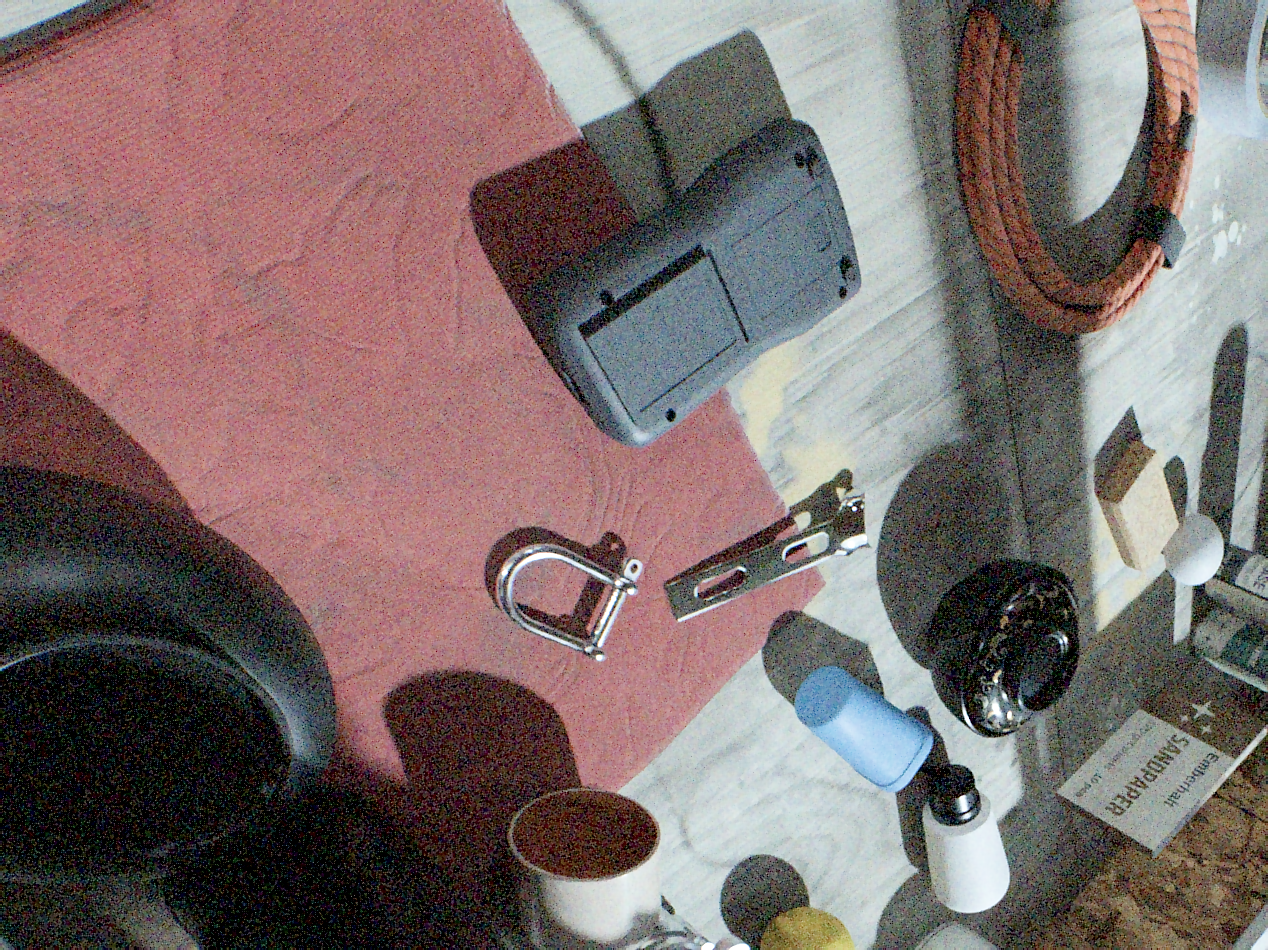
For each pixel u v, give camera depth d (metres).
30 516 0.280
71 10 0.277
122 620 0.291
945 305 0.582
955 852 0.834
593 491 0.471
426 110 0.348
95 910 0.400
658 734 0.580
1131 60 0.596
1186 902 1.256
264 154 0.322
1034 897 1.161
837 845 0.787
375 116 0.338
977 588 0.682
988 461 0.686
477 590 0.452
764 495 0.549
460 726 0.481
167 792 0.322
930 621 0.730
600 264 0.397
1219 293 0.801
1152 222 0.657
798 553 0.591
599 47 0.380
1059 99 0.569
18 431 0.311
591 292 0.395
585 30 0.374
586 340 0.398
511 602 0.460
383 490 0.401
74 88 0.284
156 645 0.294
